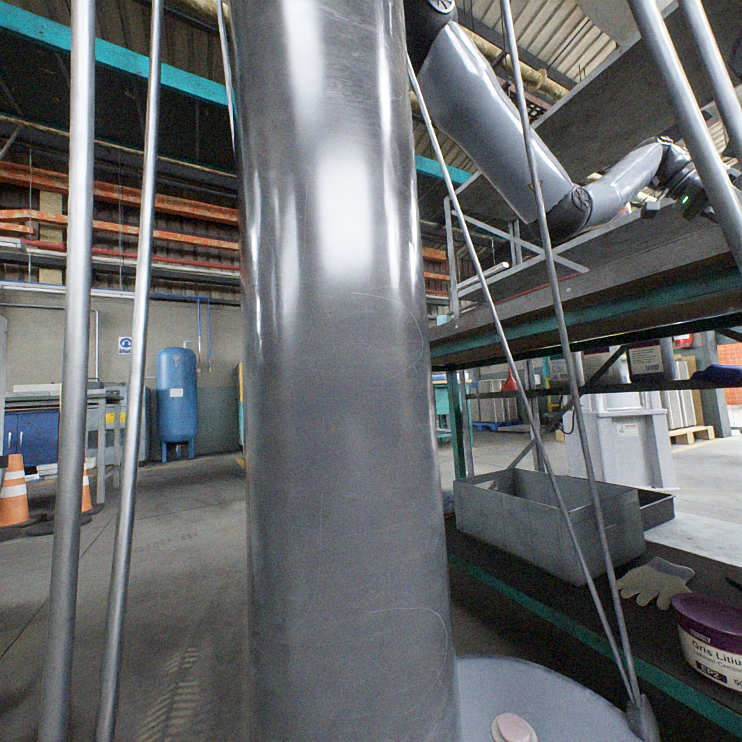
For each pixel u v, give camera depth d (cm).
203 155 272.5
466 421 173.2
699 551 108.2
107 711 13.3
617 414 212.5
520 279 155.7
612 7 182.4
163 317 518.8
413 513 15.8
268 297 15.8
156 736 71.1
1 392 105.0
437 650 15.6
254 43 17.0
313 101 16.6
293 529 14.6
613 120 136.9
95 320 480.2
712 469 250.8
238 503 236.7
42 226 466.4
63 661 9.4
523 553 89.1
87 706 79.9
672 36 106.5
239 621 105.8
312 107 16.5
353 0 17.7
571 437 245.0
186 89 217.4
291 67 16.6
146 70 208.0
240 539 171.3
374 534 15.0
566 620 68.3
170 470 395.8
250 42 17.2
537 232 60.9
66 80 207.9
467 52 50.5
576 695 43.3
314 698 14.0
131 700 80.4
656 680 55.5
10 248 281.4
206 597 120.7
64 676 9.5
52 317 459.5
